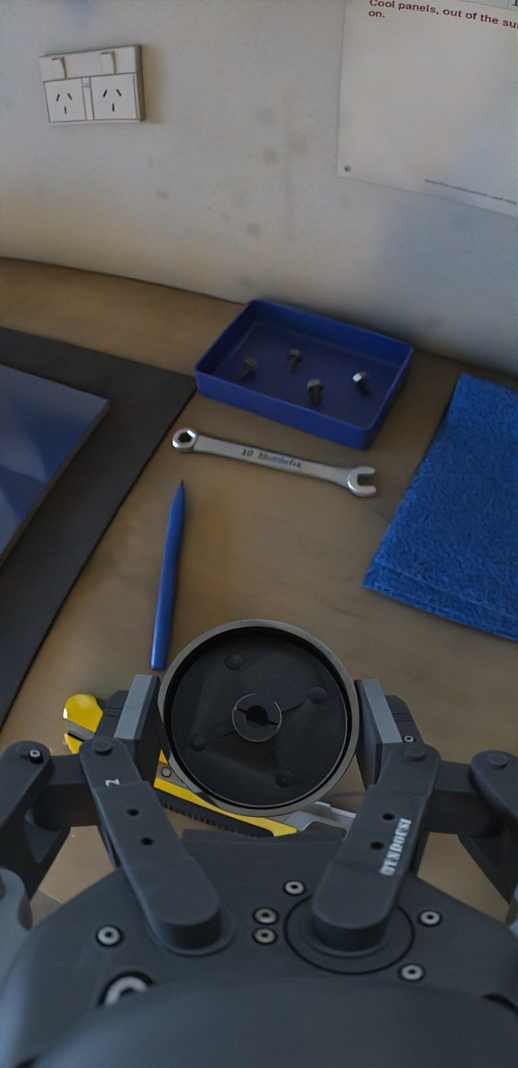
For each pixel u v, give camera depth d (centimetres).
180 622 37.2
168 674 15.9
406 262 46.7
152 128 42.9
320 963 7.1
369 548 41.3
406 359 48.3
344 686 16.6
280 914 8.2
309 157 41.8
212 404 48.0
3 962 6.7
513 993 6.7
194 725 15.8
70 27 35.4
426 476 43.6
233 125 41.2
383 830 10.1
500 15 28.8
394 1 29.9
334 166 41.9
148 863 8.3
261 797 15.0
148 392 47.8
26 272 58.3
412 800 11.0
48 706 32.8
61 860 26.9
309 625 37.7
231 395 46.6
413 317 50.8
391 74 34.5
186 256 53.3
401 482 44.6
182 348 51.6
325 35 33.4
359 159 40.6
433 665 36.7
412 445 46.7
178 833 29.3
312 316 50.9
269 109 39.3
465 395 46.5
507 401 46.0
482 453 45.2
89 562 39.0
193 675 16.6
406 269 47.3
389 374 50.8
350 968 7.1
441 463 44.4
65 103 41.1
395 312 51.0
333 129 39.4
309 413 44.6
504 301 46.5
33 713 32.3
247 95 38.7
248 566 39.9
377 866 9.0
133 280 57.3
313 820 29.4
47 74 38.6
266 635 17.6
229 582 39.1
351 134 39.1
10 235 57.7
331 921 7.4
